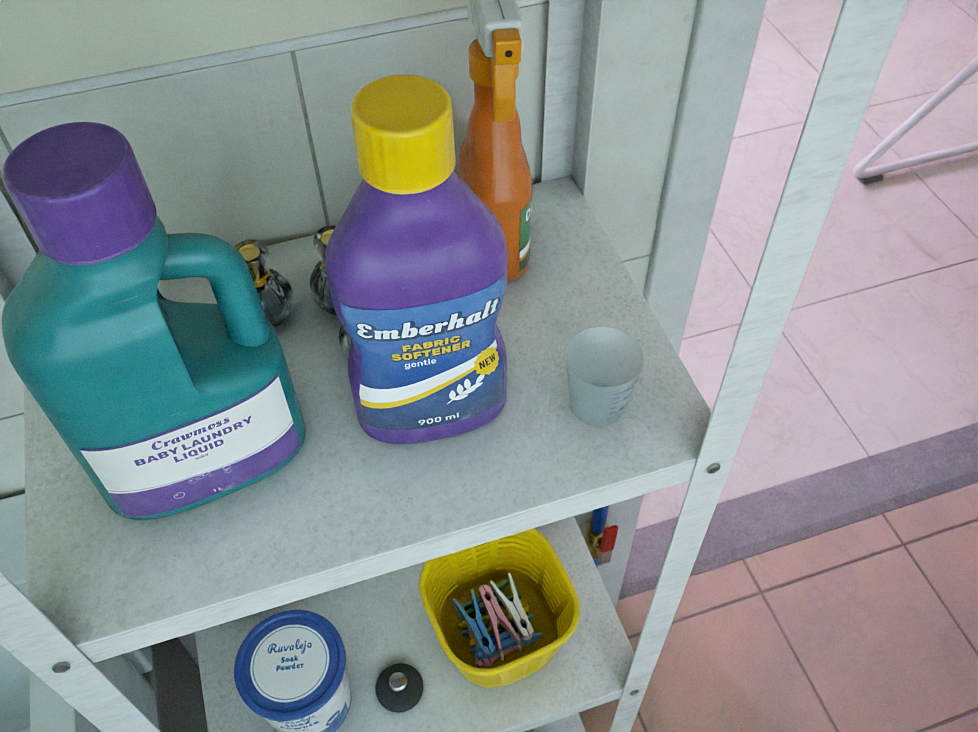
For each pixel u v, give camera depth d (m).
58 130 0.423
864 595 1.636
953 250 2.174
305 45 0.619
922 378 1.937
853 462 1.808
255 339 0.532
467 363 0.558
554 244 0.728
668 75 0.745
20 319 0.450
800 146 0.396
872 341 2.002
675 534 0.682
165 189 0.673
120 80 0.596
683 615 1.617
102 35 0.574
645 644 0.863
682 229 0.884
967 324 2.029
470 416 0.597
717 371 1.956
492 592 0.978
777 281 0.470
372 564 0.568
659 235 0.882
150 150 0.645
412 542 0.566
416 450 0.608
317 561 0.559
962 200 2.283
